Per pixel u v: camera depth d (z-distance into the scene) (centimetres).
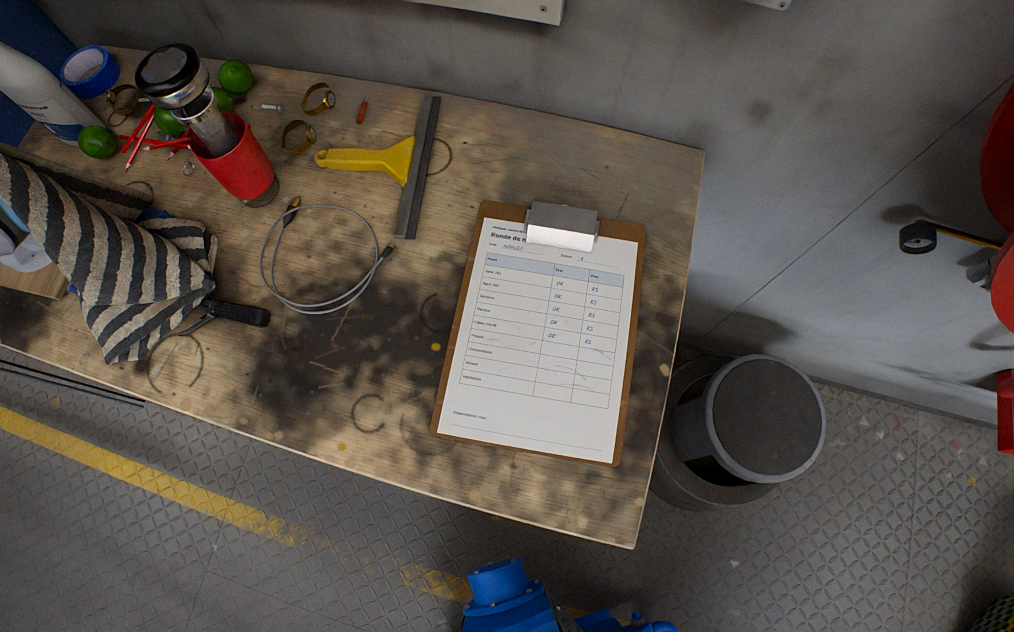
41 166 48.3
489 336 64.9
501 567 98.6
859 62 52.1
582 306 65.9
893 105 55.7
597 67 65.3
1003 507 136.6
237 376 64.3
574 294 66.5
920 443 143.6
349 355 64.9
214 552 138.4
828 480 141.3
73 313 67.6
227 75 73.6
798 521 138.0
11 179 43.0
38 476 145.3
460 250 69.1
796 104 60.6
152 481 144.8
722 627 129.9
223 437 148.9
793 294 105.9
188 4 70.9
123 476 145.3
